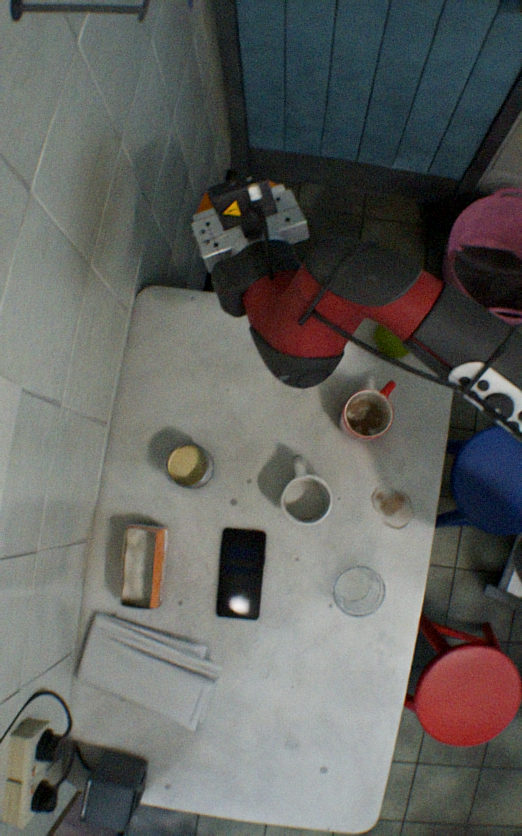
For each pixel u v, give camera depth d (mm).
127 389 1190
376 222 1985
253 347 1195
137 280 1205
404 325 643
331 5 1161
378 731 1120
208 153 1653
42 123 667
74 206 820
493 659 1421
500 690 1414
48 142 696
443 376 662
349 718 1124
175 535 1162
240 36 1304
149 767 1117
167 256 1413
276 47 1329
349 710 1125
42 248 747
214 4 1187
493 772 1805
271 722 1125
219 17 1228
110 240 1000
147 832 1799
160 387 1190
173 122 1234
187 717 1061
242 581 1143
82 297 922
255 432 1179
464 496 1461
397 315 640
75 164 791
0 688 794
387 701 1126
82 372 980
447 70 1306
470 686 1418
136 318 1203
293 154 1816
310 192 1998
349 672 1133
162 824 1801
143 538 1128
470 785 1802
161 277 1392
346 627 1141
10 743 835
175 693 1073
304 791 1110
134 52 909
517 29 1121
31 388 791
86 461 1071
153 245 1275
